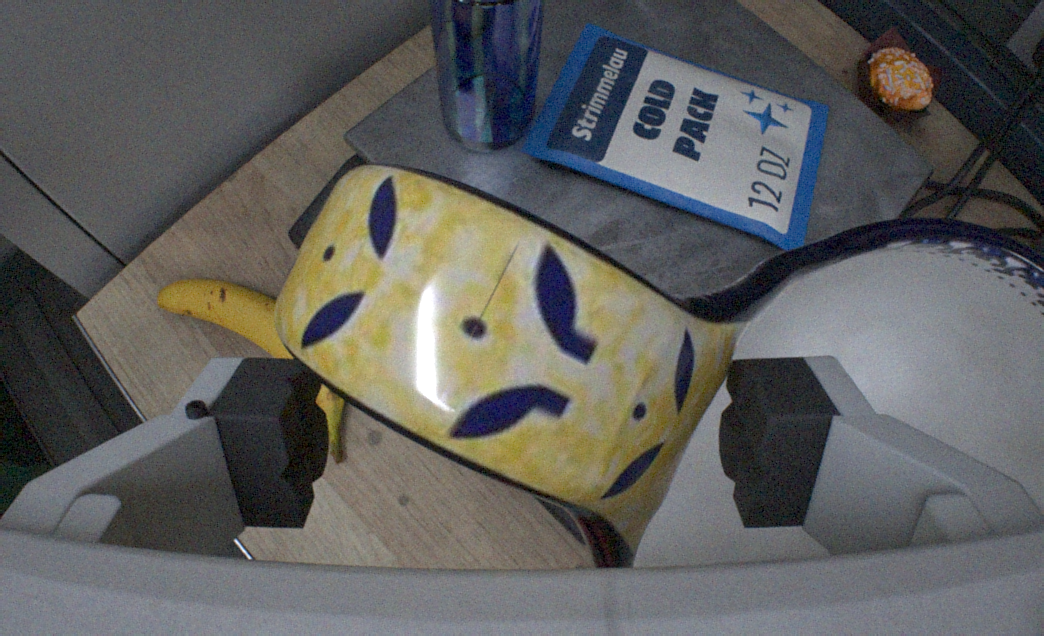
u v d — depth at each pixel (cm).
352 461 45.5
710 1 49.8
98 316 47.9
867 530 7.8
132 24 37.3
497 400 6.2
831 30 58.4
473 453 6.3
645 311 6.6
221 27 43.3
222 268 49.4
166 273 49.2
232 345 47.7
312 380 9.5
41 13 31.2
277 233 50.4
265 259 49.7
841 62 57.3
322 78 55.8
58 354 137.8
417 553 43.8
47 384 135.6
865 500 7.8
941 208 53.1
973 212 53.1
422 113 45.7
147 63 40.5
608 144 42.7
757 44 48.7
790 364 9.2
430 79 46.6
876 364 17.5
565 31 48.3
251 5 43.9
